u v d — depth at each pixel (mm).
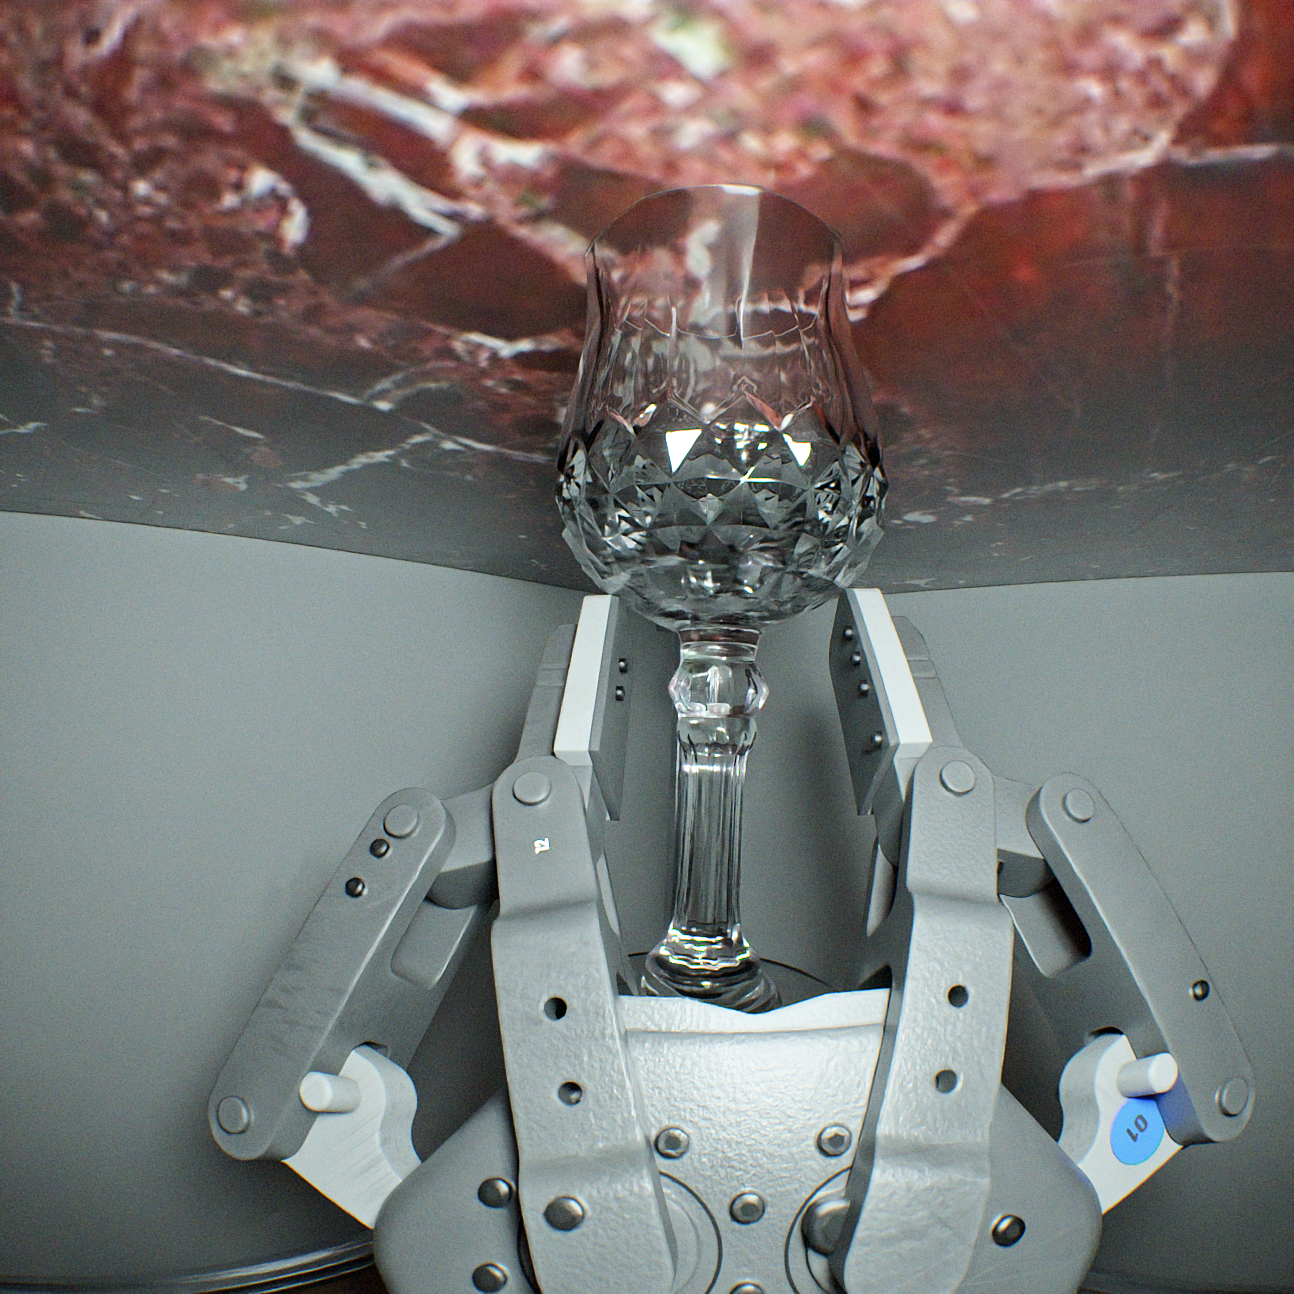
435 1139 364
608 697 86
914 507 236
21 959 169
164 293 81
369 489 235
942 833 61
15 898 175
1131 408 116
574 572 421
